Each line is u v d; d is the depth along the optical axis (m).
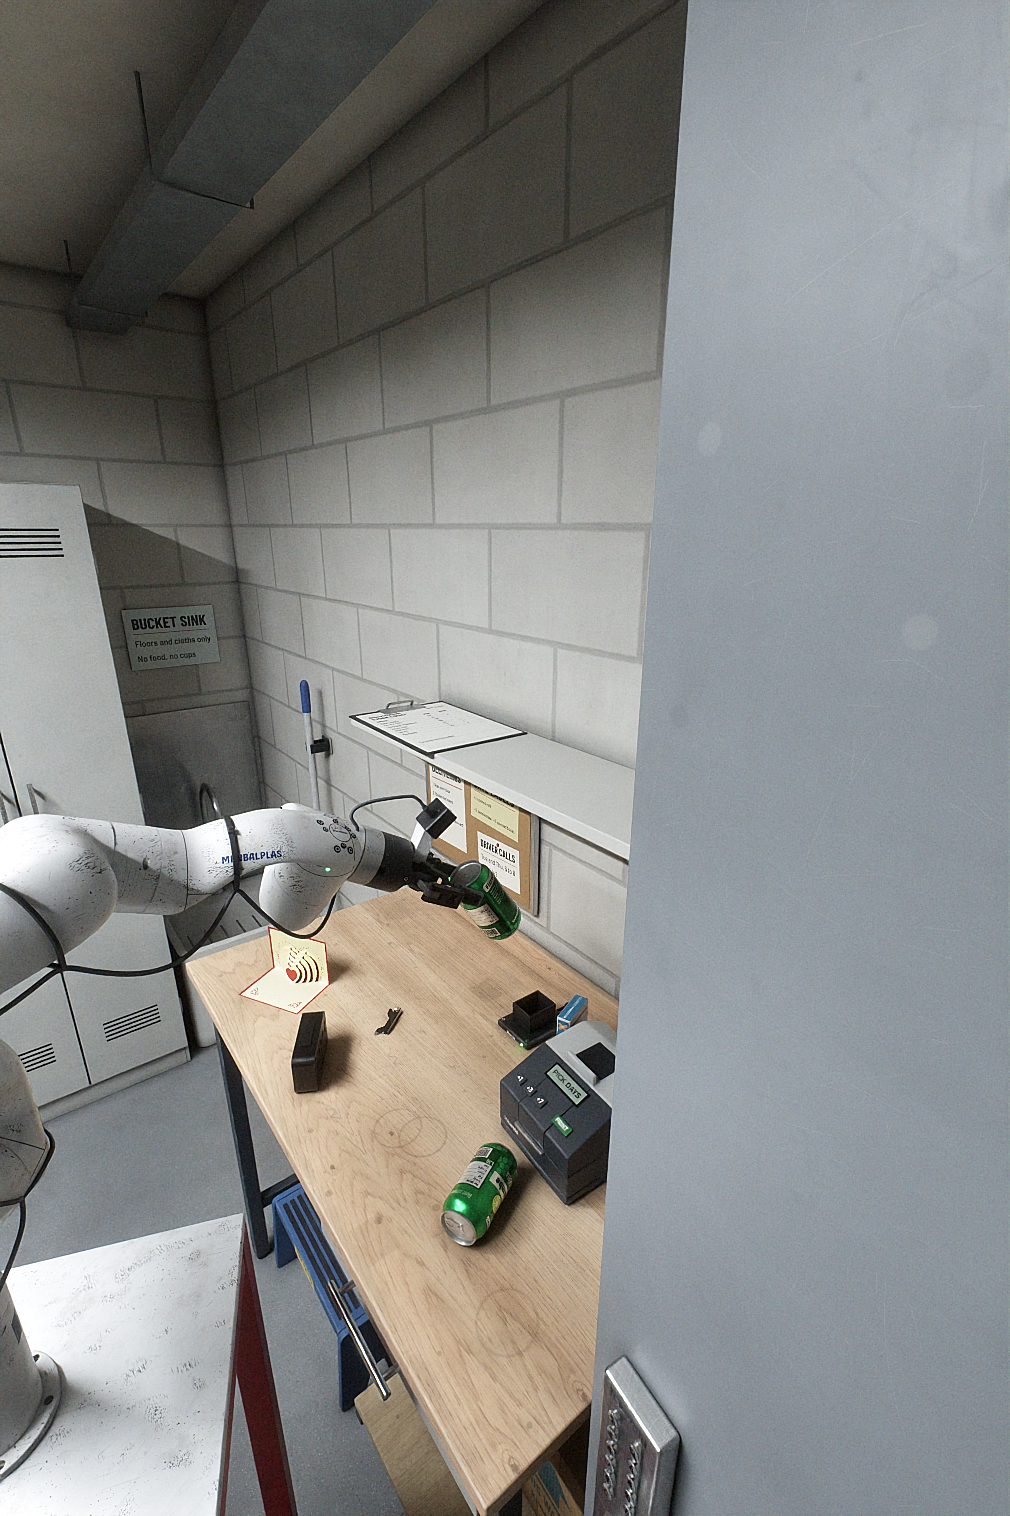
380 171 1.351
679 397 0.330
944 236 0.226
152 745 2.522
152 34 1.036
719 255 0.298
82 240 1.787
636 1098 0.465
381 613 1.723
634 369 0.976
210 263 1.938
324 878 0.744
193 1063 2.428
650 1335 0.504
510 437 1.211
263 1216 1.743
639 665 1.083
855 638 0.276
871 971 0.296
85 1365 0.759
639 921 0.428
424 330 1.344
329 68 0.889
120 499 2.264
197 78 0.967
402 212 1.322
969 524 0.234
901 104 0.230
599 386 1.032
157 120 1.256
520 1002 1.300
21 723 1.845
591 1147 0.947
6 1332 0.667
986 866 0.249
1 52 1.078
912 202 0.232
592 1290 0.855
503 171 1.095
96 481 2.211
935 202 0.226
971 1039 0.265
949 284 0.227
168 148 1.109
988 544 0.231
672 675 0.366
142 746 2.502
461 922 1.650
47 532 1.769
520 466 1.206
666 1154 0.447
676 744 0.373
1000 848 0.244
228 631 2.586
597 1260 0.890
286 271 1.748
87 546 1.830
